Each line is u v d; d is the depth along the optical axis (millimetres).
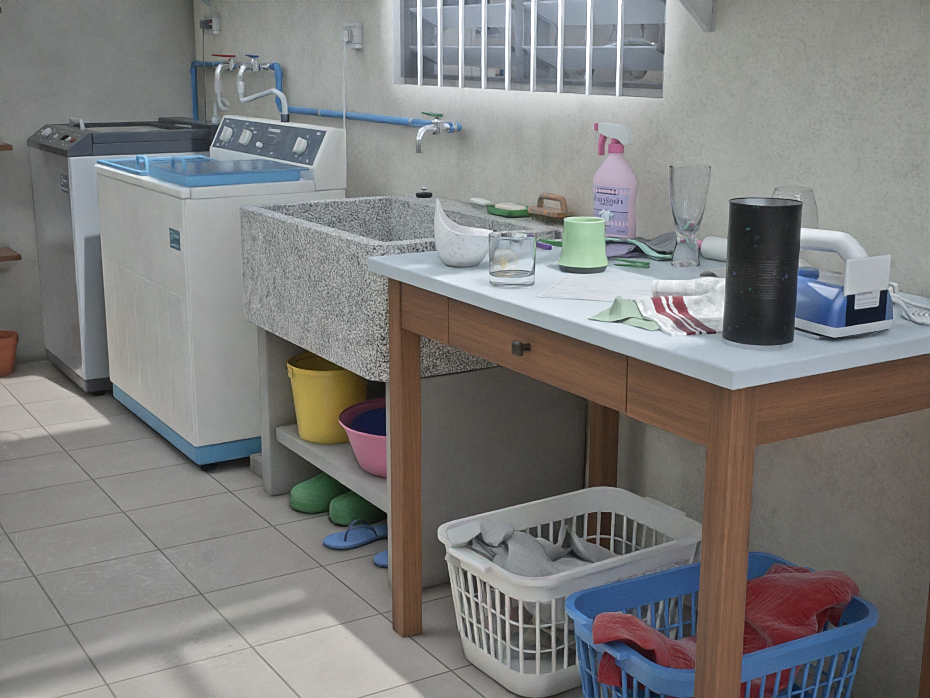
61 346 4570
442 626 2662
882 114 2151
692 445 2685
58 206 4355
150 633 2625
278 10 4250
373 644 2581
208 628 2649
